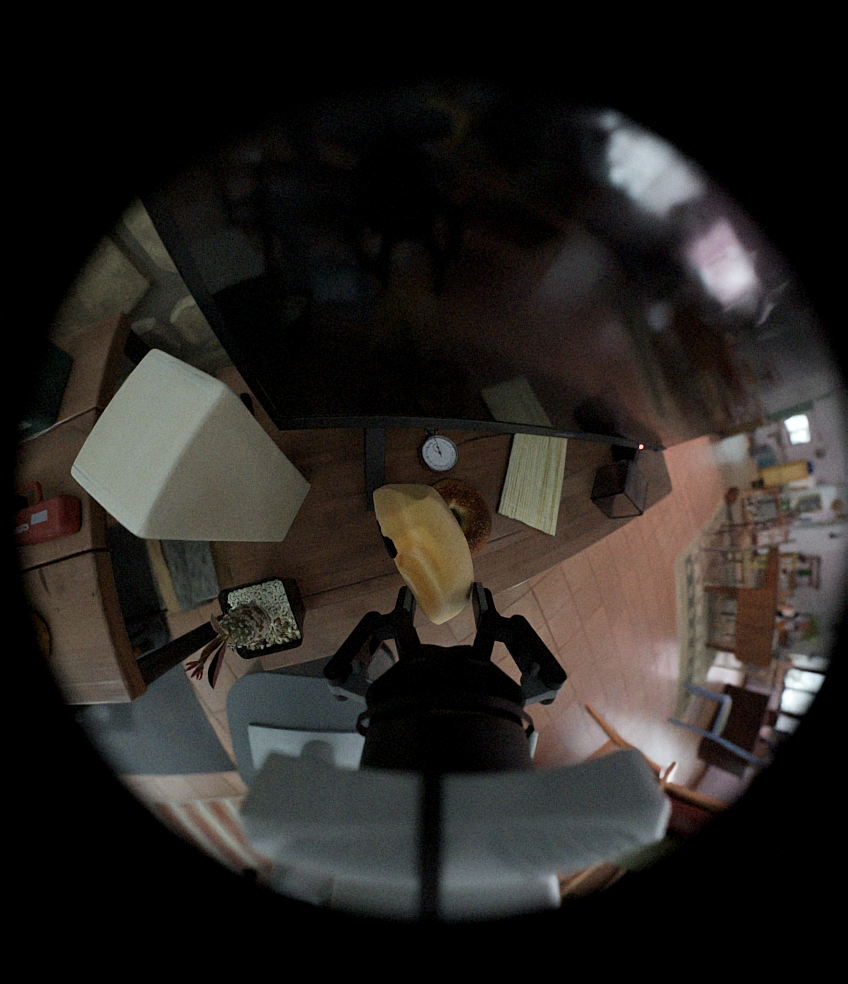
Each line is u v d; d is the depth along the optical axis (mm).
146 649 402
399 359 146
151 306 135
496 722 69
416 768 52
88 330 86
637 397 204
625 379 173
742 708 1516
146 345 148
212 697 529
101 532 96
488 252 75
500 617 160
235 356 108
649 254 62
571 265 78
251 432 115
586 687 1013
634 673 1159
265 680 402
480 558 329
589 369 163
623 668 1125
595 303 98
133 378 63
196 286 59
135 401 63
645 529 1349
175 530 80
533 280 89
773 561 1290
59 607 62
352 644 126
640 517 1344
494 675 110
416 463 323
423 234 66
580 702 988
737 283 56
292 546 258
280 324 97
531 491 363
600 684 1048
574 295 95
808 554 2747
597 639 1076
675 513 1563
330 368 142
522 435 376
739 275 51
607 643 1099
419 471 322
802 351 73
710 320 87
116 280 83
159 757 362
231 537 137
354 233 61
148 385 66
